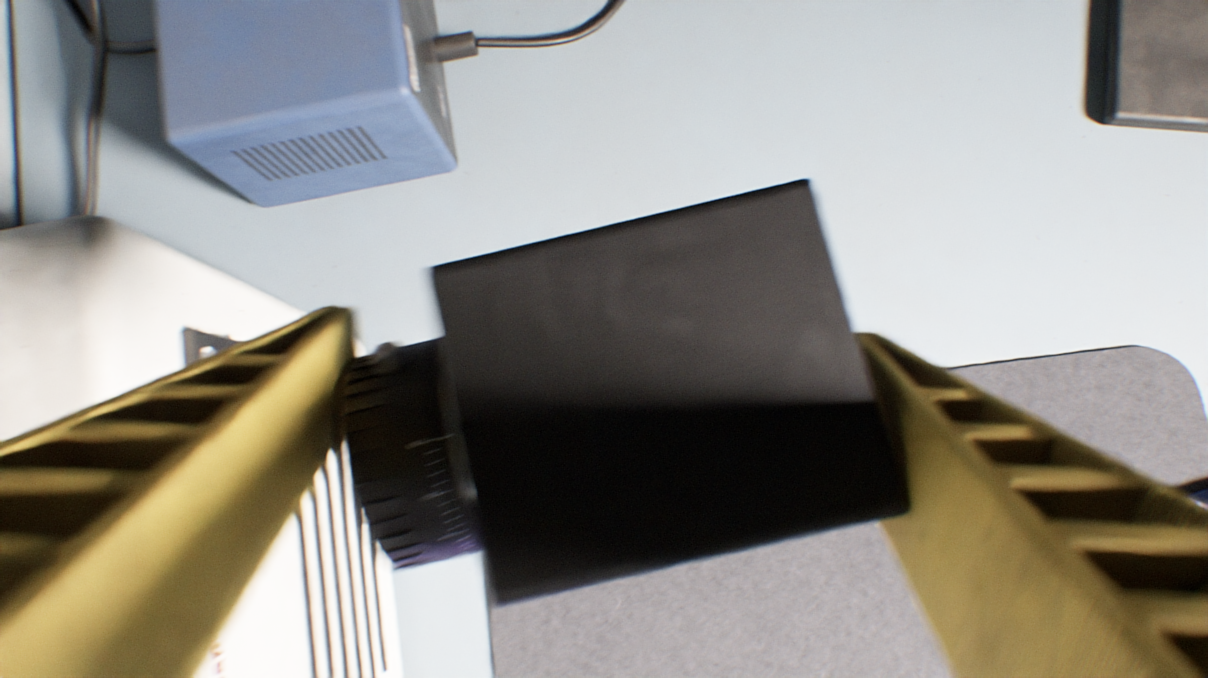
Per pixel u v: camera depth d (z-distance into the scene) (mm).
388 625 368
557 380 80
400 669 373
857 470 77
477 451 79
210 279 265
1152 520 63
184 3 358
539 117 437
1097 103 411
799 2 436
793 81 428
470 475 79
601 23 439
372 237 432
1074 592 51
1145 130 406
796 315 80
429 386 87
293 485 81
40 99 466
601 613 383
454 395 80
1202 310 387
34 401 207
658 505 77
